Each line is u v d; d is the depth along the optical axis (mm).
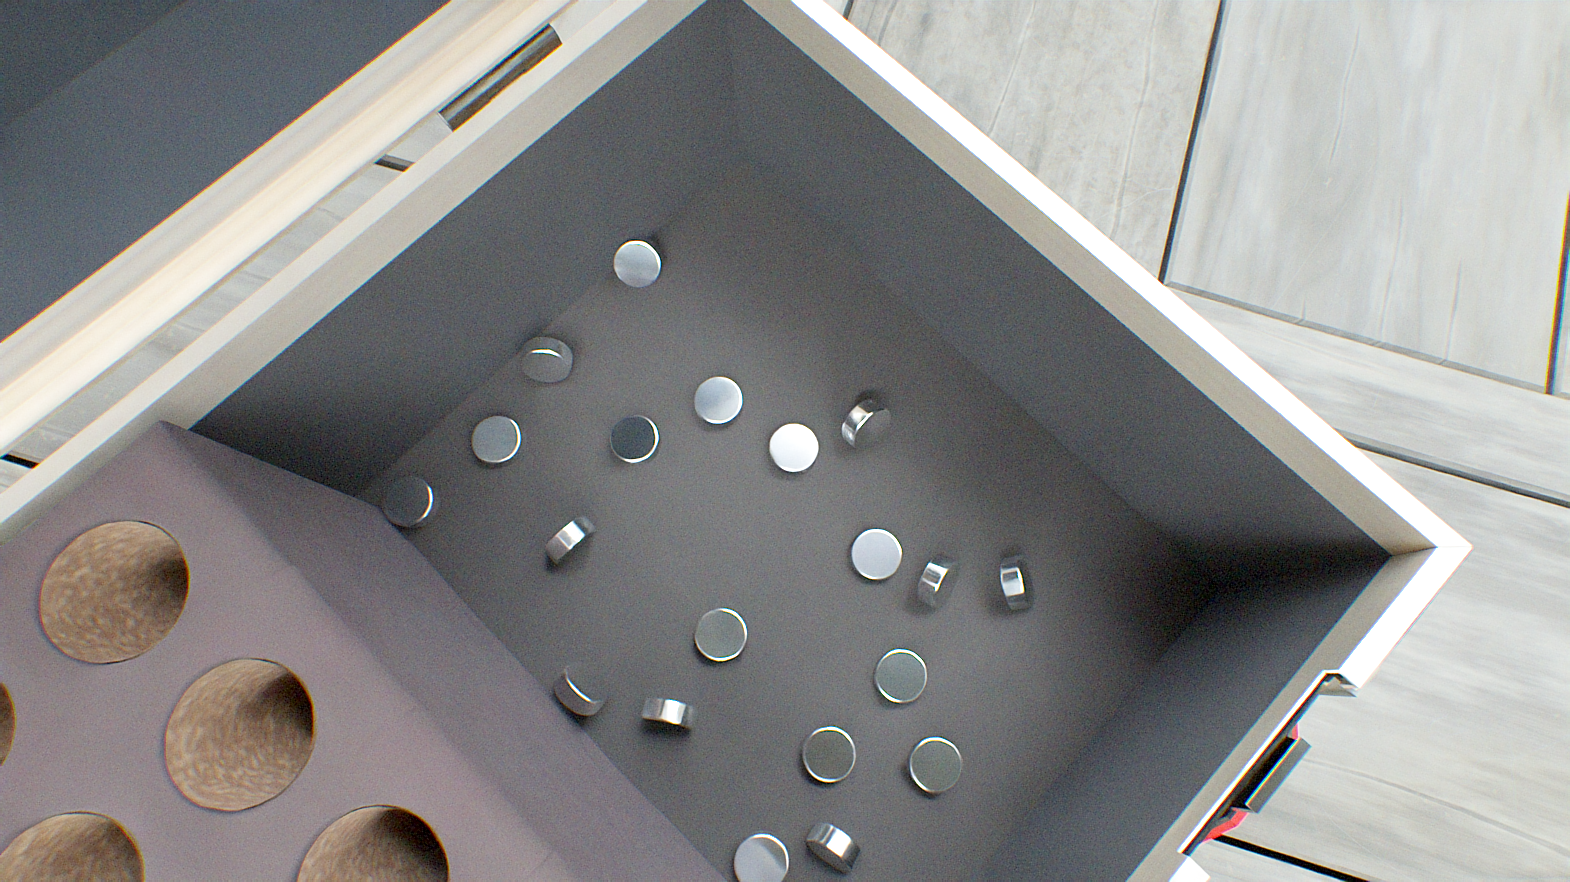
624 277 441
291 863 244
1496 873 408
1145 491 405
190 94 292
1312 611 317
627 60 338
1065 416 409
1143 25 513
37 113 288
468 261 355
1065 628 414
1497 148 498
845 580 417
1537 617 436
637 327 445
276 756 301
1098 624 414
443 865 335
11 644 254
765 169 456
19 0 266
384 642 277
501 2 303
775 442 423
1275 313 473
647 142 390
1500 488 462
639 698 403
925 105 313
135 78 292
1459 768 419
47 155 285
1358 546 311
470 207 331
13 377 269
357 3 301
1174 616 416
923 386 440
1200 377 307
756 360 442
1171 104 501
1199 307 472
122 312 279
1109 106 500
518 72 319
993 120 496
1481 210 489
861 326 447
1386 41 514
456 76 307
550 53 323
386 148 300
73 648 261
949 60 505
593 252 425
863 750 399
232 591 259
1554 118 503
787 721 402
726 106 419
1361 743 421
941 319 432
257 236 291
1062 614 415
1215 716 315
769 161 445
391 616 303
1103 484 430
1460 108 504
